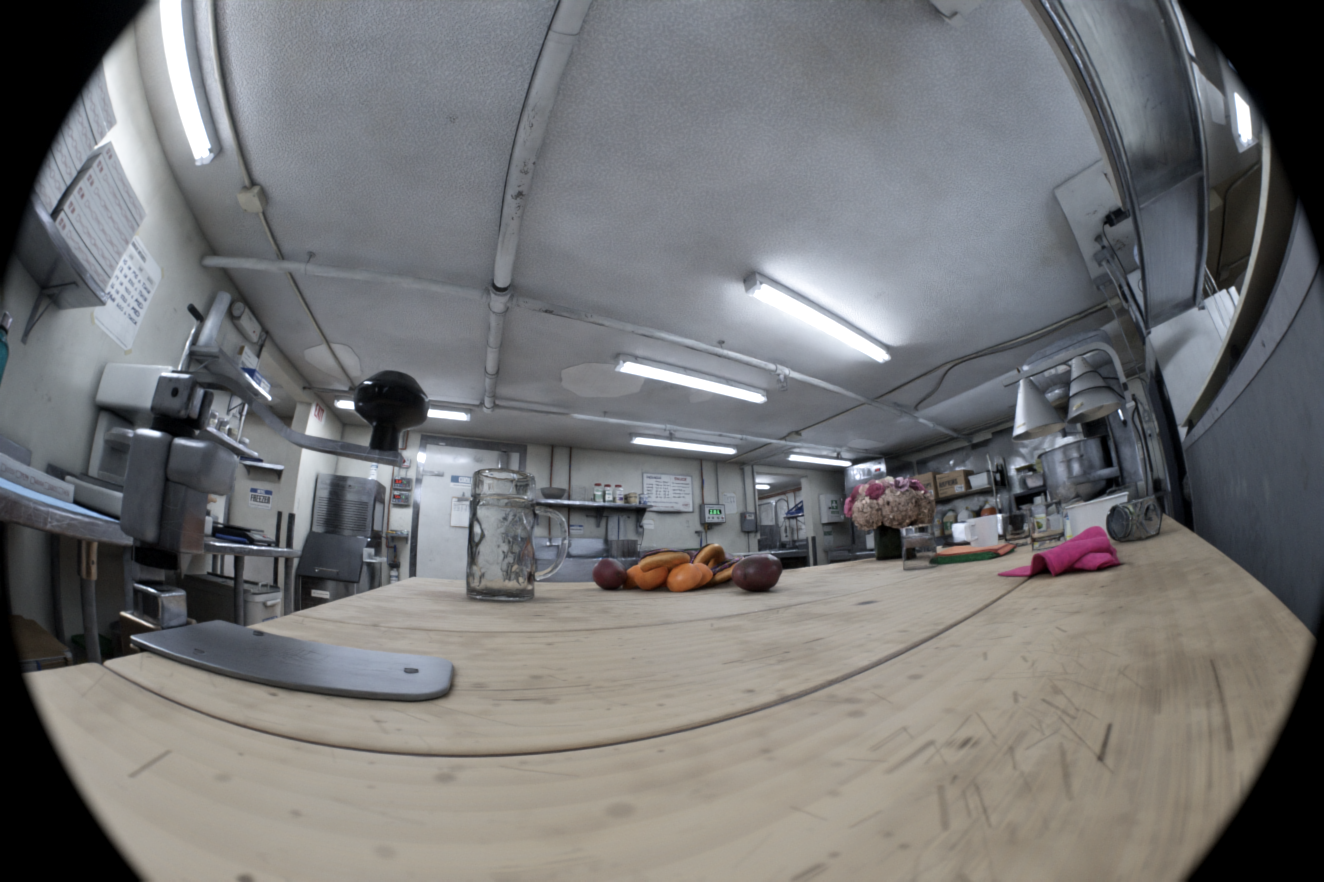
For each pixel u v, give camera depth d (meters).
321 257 1.218
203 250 0.842
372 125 0.751
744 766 0.097
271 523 2.617
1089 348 0.830
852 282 1.646
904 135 0.874
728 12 0.587
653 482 4.519
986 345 2.086
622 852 0.058
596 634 0.323
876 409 3.281
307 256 1.184
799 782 0.083
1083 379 0.830
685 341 2.039
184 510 0.110
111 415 0.430
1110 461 0.928
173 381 0.113
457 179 1.044
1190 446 0.486
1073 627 0.135
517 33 0.606
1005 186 0.943
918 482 1.239
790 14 0.572
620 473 4.387
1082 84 0.331
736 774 0.093
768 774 0.090
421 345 2.045
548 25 0.560
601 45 0.677
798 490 6.843
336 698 0.111
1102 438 0.951
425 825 0.055
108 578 0.386
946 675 0.139
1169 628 0.070
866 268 1.541
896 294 1.701
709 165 1.087
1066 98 0.493
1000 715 0.086
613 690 0.177
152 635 0.069
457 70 0.671
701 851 0.058
